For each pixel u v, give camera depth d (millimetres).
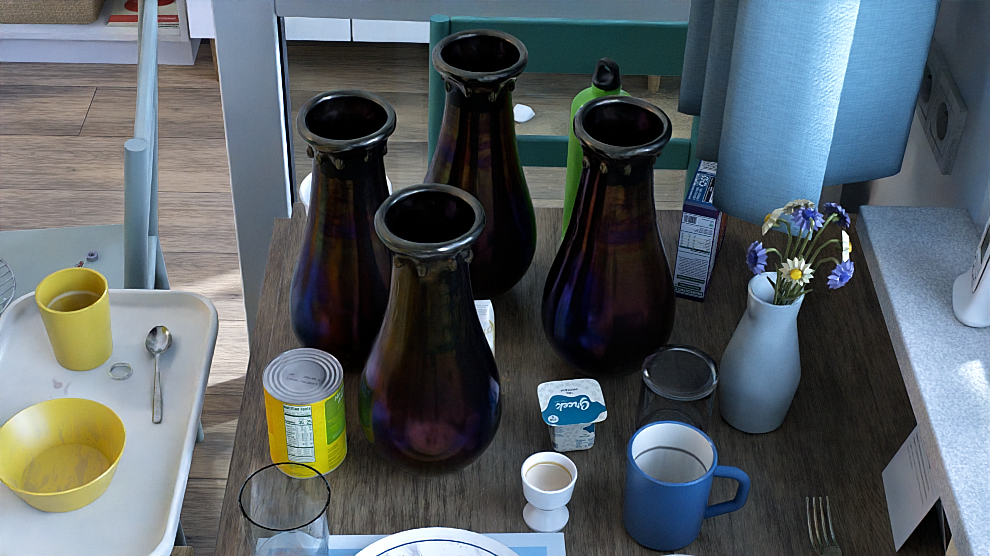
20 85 3302
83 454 1430
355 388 1507
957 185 1480
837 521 1386
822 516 1378
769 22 1275
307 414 1355
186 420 1476
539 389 1442
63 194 2991
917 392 1248
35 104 3244
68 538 1354
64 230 2174
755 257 1294
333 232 1397
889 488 1409
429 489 1403
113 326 1582
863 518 1390
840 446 1462
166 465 1428
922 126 1569
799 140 1329
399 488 1403
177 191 3009
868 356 1567
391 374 1315
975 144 1429
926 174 1581
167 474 1419
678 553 1351
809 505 1401
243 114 2172
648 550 1353
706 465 1341
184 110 3241
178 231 2907
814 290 1649
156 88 2022
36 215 2934
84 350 1505
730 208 1406
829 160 1430
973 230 1417
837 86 1284
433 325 1276
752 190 1380
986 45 1402
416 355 1294
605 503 1396
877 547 1362
